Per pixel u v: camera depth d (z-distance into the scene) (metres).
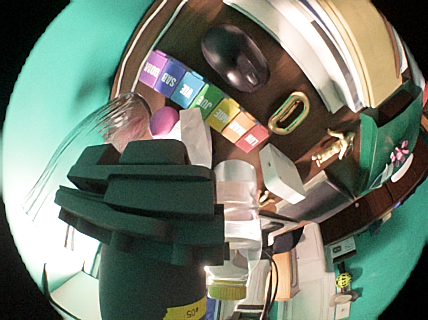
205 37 0.094
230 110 0.151
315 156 0.198
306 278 1.241
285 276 0.775
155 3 0.067
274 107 0.165
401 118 0.061
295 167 0.221
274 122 0.165
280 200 0.323
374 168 0.147
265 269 0.292
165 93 0.140
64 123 0.097
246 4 0.068
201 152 0.167
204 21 0.094
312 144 0.197
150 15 0.080
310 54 0.096
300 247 1.680
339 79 0.089
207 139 0.184
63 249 0.133
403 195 0.422
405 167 0.285
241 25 0.096
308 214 0.323
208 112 0.155
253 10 0.073
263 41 0.107
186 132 0.128
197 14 0.087
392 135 0.089
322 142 0.191
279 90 0.148
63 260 0.118
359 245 0.857
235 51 0.094
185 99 0.145
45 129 0.059
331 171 0.235
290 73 0.129
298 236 0.594
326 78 0.110
